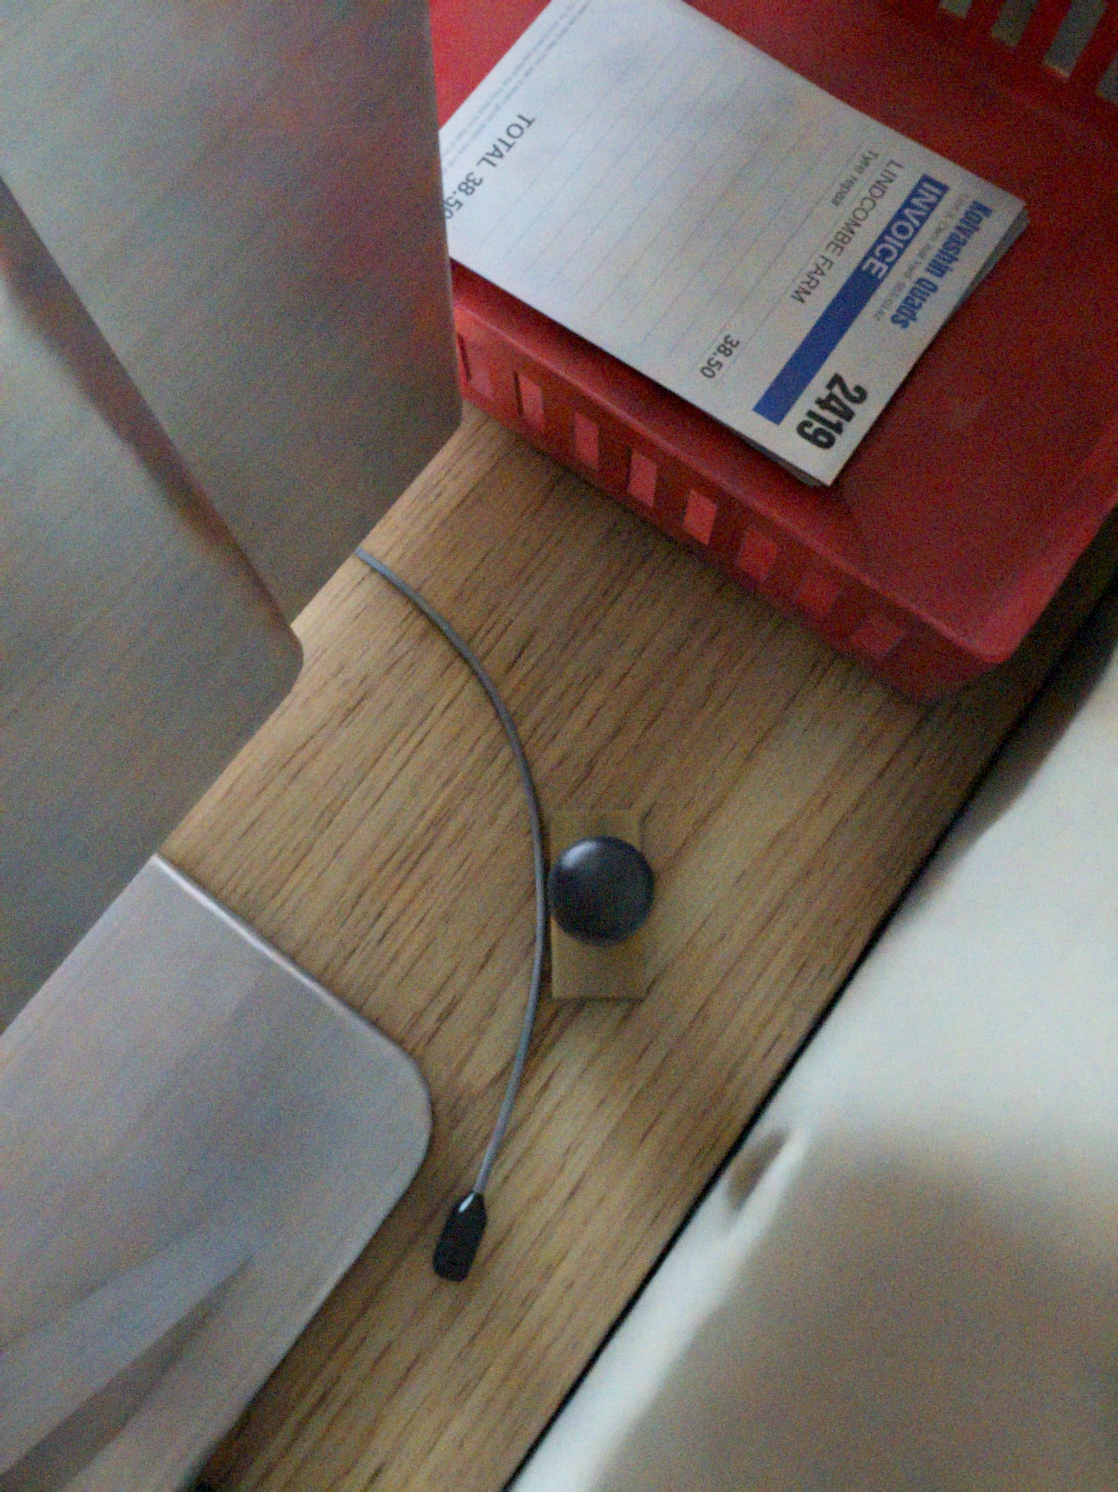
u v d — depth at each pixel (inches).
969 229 16.42
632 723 15.00
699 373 15.86
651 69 17.21
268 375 7.02
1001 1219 6.40
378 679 15.18
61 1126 13.31
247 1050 13.52
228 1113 13.34
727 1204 12.45
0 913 6.62
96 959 13.80
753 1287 9.68
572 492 15.86
